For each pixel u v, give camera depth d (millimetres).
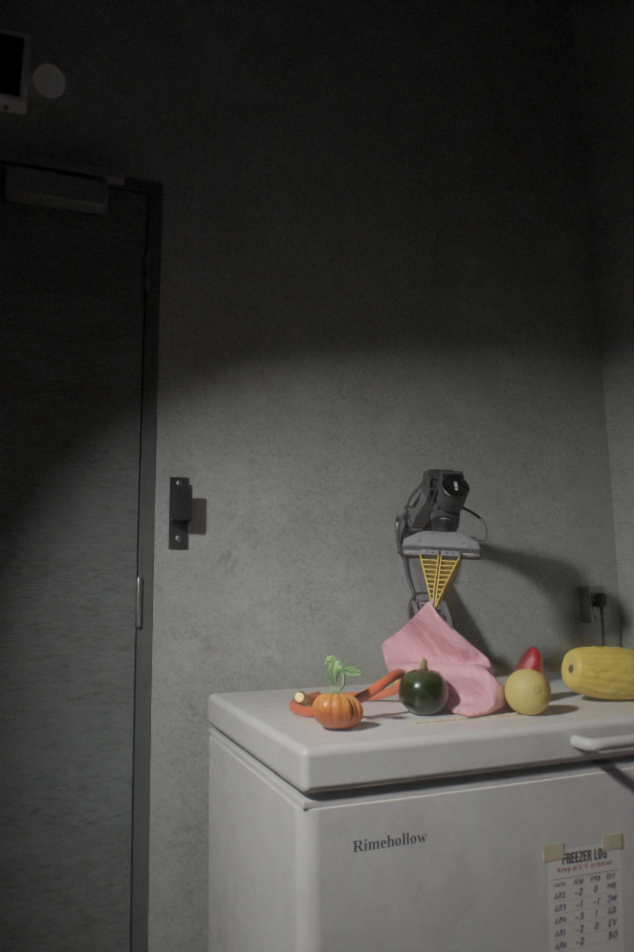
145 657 1669
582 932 1171
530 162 2301
